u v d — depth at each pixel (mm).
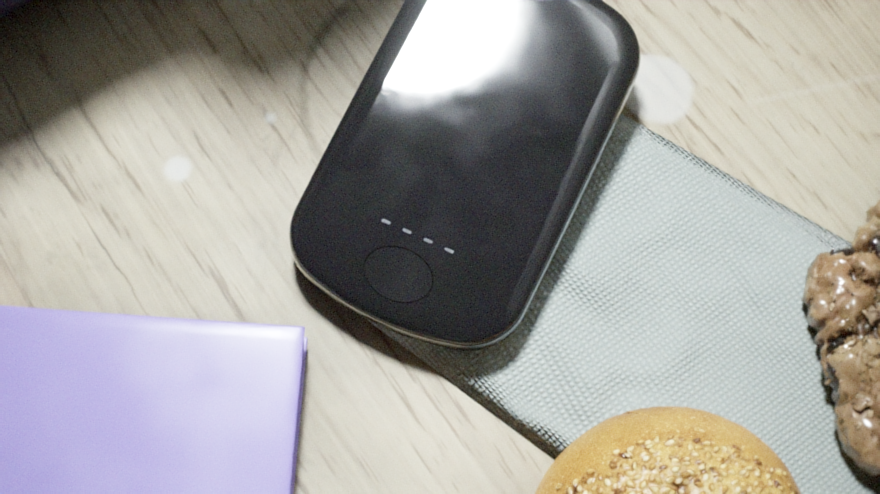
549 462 401
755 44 445
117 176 427
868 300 402
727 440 374
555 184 407
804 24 448
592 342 410
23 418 390
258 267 418
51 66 438
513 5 421
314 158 430
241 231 422
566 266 417
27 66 438
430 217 405
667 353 410
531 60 416
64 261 418
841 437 396
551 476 378
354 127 413
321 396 406
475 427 404
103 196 425
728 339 411
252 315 414
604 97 413
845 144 435
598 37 418
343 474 399
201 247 420
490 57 417
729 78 441
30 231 421
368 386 407
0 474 384
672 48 444
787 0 451
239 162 429
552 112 412
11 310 400
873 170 432
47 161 428
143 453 387
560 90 414
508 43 418
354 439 402
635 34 420
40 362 395
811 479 398
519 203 405
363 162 410
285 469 386
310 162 429
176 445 387
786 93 440
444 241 403
